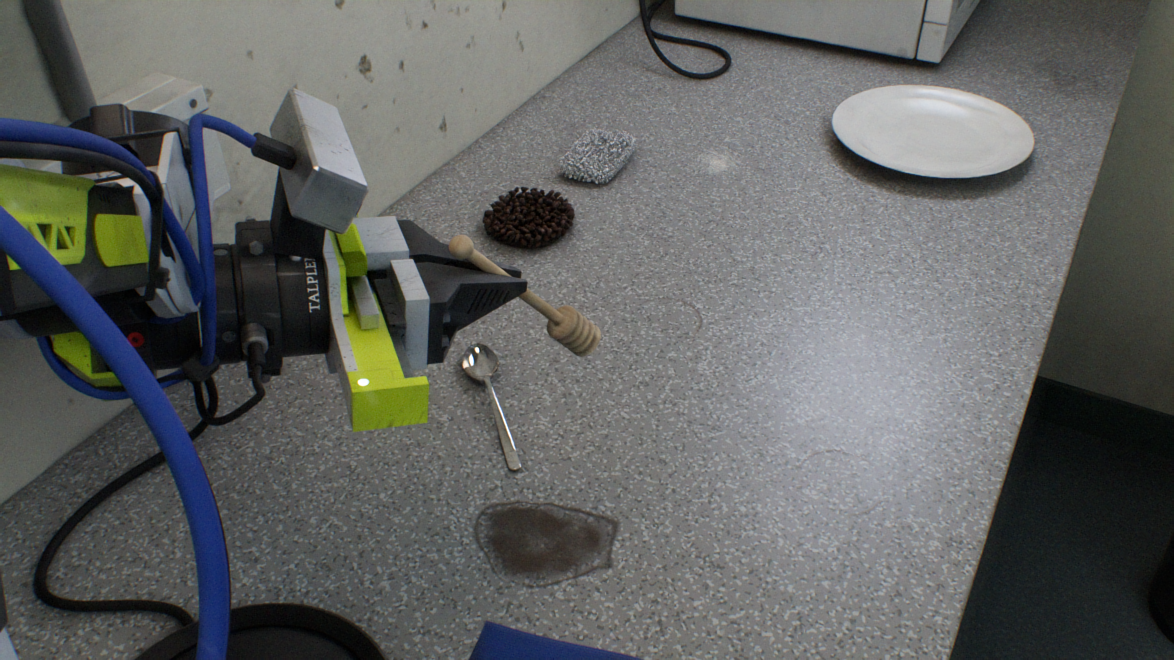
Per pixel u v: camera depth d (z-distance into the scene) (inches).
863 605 25.01
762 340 33.11
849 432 29.73
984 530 26.79
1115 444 78.45
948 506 27.45
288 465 29.07
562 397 31.12
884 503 27.57
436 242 20.48
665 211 39.36
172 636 23.63
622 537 26.81
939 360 32.18
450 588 25.62
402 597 25.43
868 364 32.08
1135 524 72.25
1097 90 46.90
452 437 29.84
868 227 38.23
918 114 44.98
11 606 25.42
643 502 27.75
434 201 40.23
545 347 33.02
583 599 25.29
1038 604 67.11
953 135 43.43
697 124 44.95
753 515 27.32
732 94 47.22
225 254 18.07
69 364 17.01
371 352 17.42
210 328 16.68
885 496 27.77
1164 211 67.35
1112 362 75.38
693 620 24.75
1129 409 76.28
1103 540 71.18
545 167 42.19
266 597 25.50
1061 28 52.56
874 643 24.16
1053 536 71.53
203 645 7.56
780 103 46.41
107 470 29.03
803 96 46.93
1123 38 51.44
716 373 31.87
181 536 27.09
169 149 16.04
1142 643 64.67
